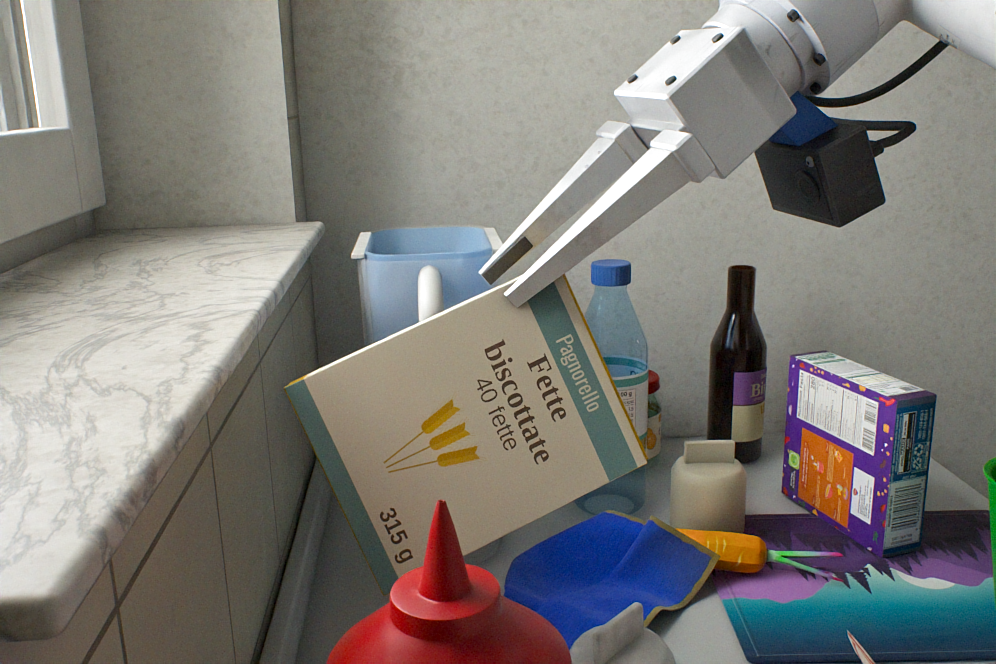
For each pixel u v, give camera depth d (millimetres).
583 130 885
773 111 464
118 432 315
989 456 1012
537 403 466
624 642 508
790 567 701
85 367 391
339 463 450
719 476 726
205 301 509
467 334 460
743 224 922
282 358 703
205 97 774
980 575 683
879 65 891
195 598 425
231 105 777
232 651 494
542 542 706
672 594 664
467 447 460
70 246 706
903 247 941
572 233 455
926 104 905
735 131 461
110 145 778
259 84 774
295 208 809
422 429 456
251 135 785
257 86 775
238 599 514
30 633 214
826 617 635
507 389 463
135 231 775
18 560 230
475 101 870
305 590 659
